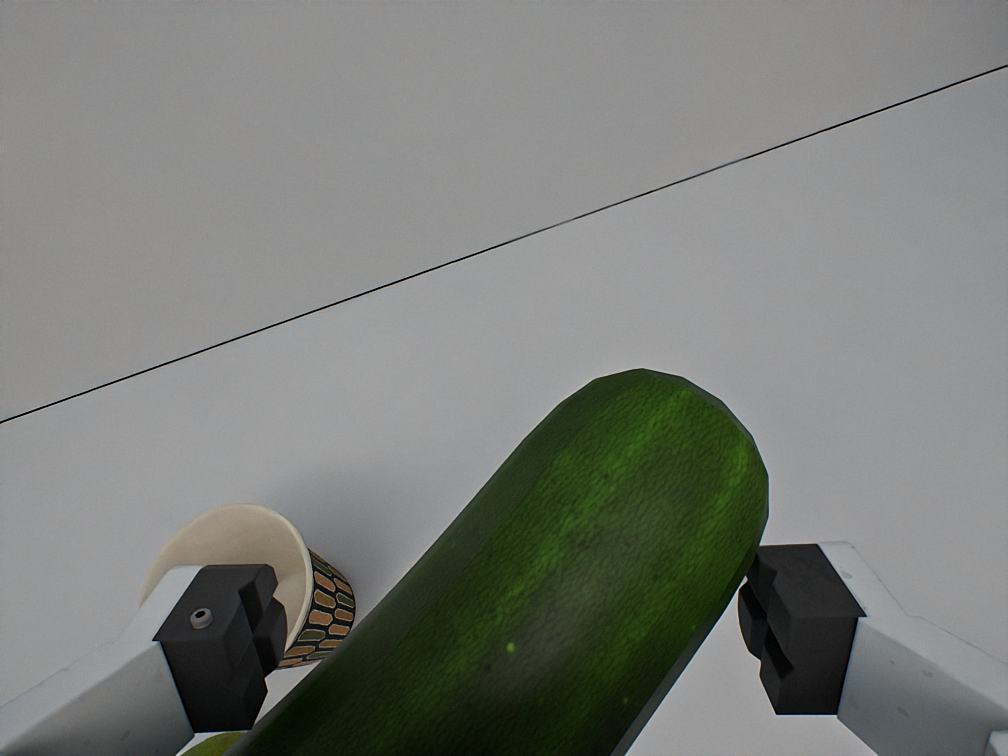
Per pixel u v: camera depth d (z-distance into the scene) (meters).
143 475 0.467
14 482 0.478
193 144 0.354
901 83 0.506
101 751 0.078
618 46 0.390
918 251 0.465
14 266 0.385
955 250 0.462
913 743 0.076
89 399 0.502
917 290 0.452
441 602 0.085
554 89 0.402
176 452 0.472
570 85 0.403
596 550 0.082
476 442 0.445
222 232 0.414
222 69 0.324
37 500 0.469
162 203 0.380
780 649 0.087
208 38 0.309
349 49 0.337
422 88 0.371
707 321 0.463
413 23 0.336
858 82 0.489
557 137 0.437
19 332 0.431
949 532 0.381
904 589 0.371
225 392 0.489
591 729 0.080
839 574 0.087
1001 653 0.351
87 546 0.448
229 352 0.505
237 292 0.465
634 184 0.506
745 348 0.450
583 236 0.510
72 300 0.422
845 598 0.082
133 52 0.304
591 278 0.491
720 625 0.375
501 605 0.082
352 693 0.083
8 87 0.299
